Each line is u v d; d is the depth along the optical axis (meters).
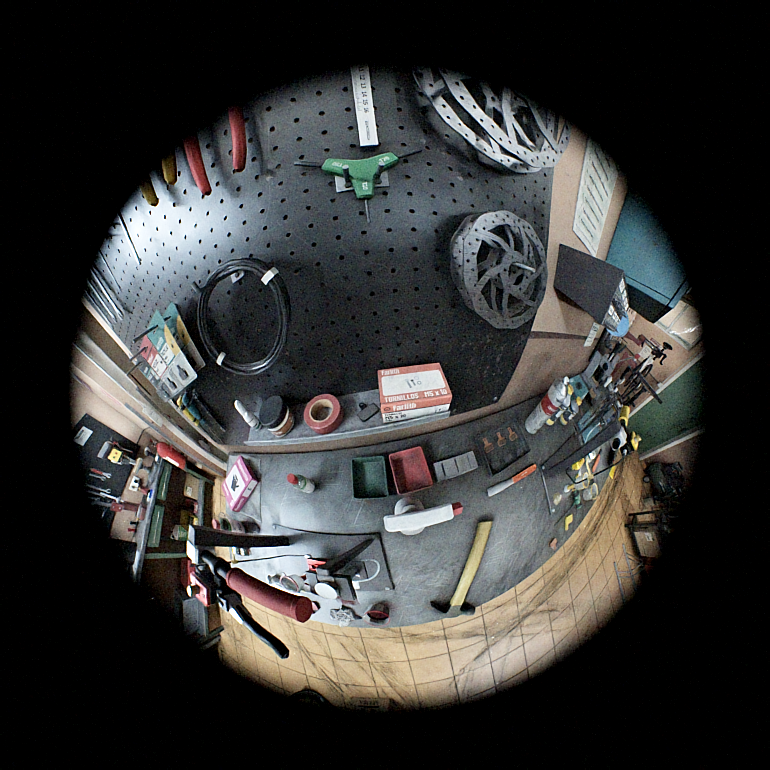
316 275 0.139
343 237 0.113
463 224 0.094
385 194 0.085
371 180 0.054
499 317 0.159
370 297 0.173
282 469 0.416
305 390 0.260
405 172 0.052
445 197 0.077
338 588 0.067
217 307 0.108
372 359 0.239
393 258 0.141
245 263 0.071
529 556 0.136
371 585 0.183
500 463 0.373
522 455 0.368
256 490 0.353
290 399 0.267
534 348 0.303
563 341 0.296
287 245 0.100
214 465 0.937
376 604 0.132
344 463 0.433
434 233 0.118
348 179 0.051
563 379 0.265
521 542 0.187
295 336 0.187
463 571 0.181
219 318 0.121
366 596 0.156
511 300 0.186
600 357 0.312
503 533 0.234
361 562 0.139
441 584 0.170
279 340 0.148
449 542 0.263
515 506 0.277
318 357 0.219
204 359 0.148
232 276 0.091
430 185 0.065
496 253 0.116
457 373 0.292
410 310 0.193
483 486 0.347
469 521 0.292
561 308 0.205
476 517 0.294
